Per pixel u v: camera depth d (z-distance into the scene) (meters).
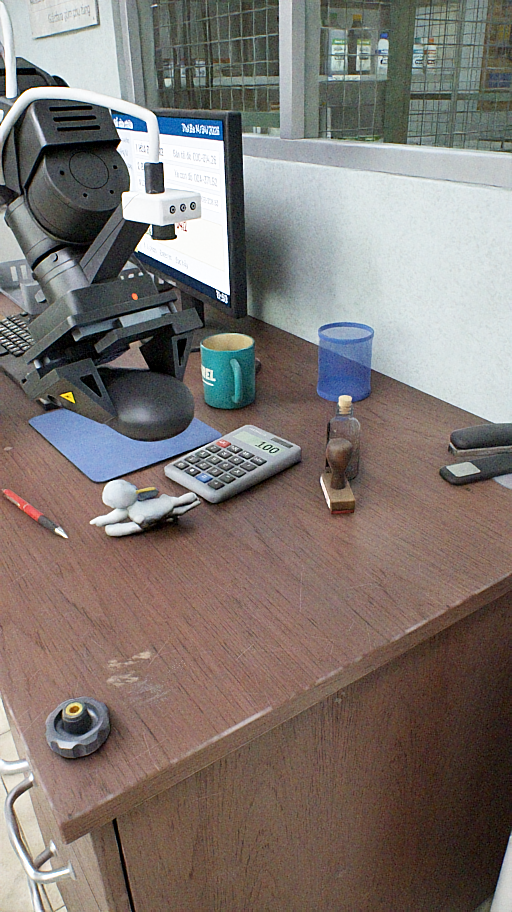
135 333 0.484
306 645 0.577
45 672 0.556
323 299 1.187
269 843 0.617
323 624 0.599
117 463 0.854
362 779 0.669
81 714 0.484
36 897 0.797
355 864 0.738
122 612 0.618
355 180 1.039
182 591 0.642
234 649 0.575
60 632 0.597
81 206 0.429
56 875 0.685
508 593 0.690
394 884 0.823
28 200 0.457
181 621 0.606
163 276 1.274
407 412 0.975
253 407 1.002
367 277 1.078
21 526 0.743
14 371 1.117
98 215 0.440
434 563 0.671
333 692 0.560
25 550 0.704
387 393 1.035
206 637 0.588
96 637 0.591
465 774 0.812
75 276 0.480
